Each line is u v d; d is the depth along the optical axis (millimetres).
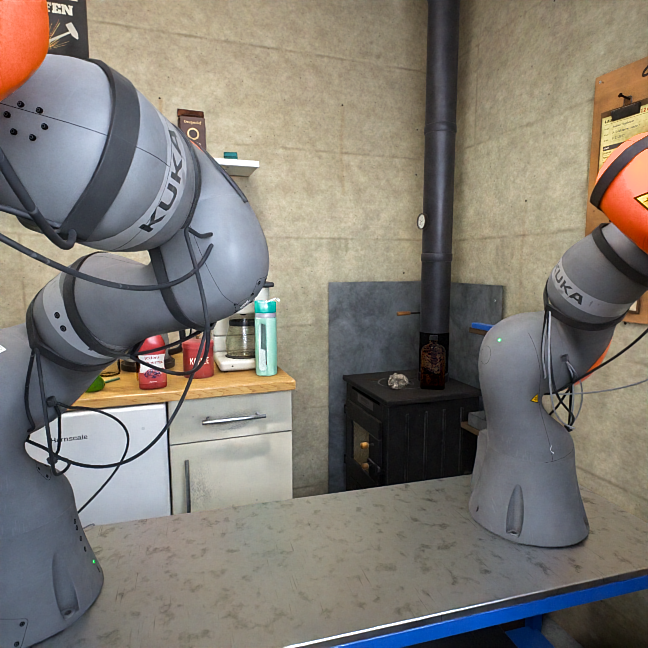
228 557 881
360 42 2024
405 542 928
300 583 809
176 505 1432
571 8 1458
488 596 777
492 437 990
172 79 1797
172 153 382
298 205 2020
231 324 1620
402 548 908
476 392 1822
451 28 1768
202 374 1493
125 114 336
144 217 378
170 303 556
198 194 479
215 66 1842
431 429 1789
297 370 2110
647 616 1313
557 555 886
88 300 582
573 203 1484
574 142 1470
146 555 887
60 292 593
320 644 687
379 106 2088
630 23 1283
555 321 923
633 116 1263
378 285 2181
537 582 811
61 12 1651
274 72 1920
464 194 1999
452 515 1027
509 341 917
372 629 709
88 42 1690
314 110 1994
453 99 1810
